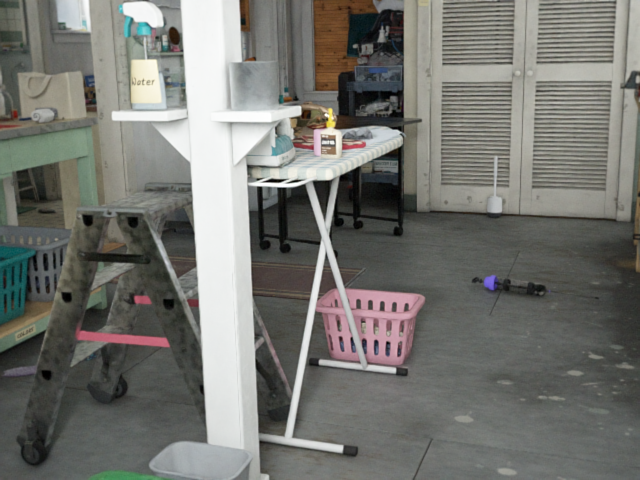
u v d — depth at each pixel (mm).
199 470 1937
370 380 2921
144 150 5202
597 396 2745
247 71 1670
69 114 3524
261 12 7404
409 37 5634
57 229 3750
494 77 5505
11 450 2462
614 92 5272
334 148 2200
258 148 2033
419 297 3147
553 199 5555
